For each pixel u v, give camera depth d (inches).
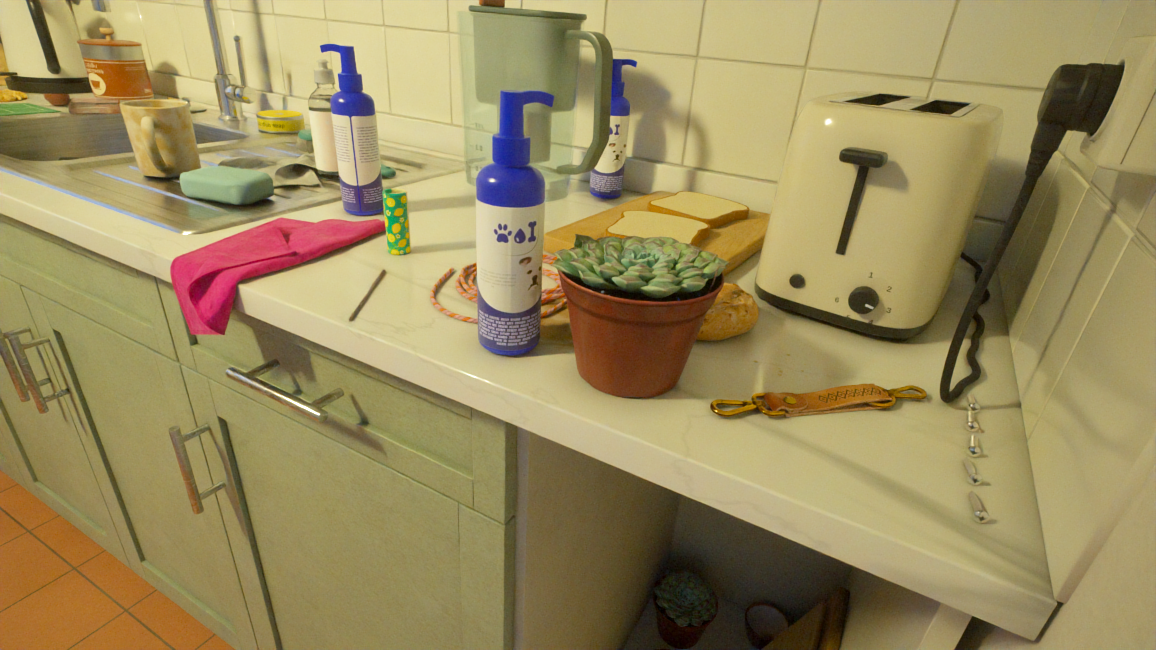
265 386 23.26
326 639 34.38
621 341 15.97
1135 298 12.50
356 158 28.81
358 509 27.12
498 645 24.99
